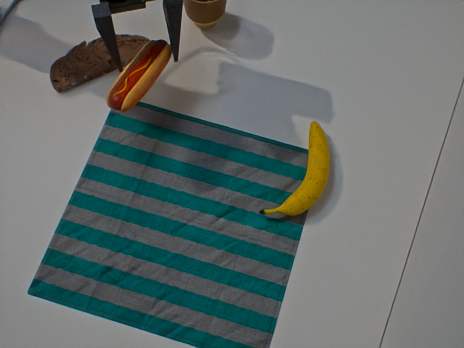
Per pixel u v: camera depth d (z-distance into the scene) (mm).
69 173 1087
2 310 988
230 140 1119
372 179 1094
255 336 979
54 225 1047
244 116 1140
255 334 980
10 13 1222
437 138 1130
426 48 1210
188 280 1013
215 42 1206
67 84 1140
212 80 1170
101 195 1069
